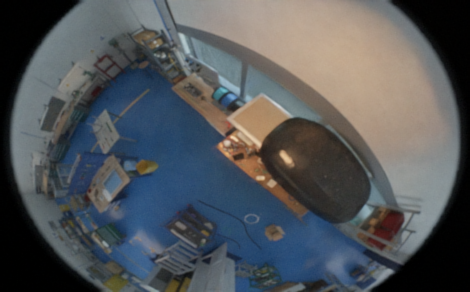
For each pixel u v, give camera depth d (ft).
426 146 0.738
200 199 8.979
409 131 1.122
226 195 9.068
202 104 7.257
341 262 6.612
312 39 1.589
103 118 7.691
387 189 2.395
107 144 7.282
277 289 5.678
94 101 10.737
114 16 3.971
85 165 4.745
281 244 8.075
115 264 5.413
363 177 2.651
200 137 9.887
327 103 2.726
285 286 5.817
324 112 3.062
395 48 0.486
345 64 1.558
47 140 5.925
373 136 2.160
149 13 3.243
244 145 6.640
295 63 2.463
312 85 2.680
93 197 5.890
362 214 3.947
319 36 1.425
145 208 8.650
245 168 6.600
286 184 2.882
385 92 1.251
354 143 2.884
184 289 3.825
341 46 1.298
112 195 6.069
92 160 5.146
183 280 5.121
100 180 6.232
